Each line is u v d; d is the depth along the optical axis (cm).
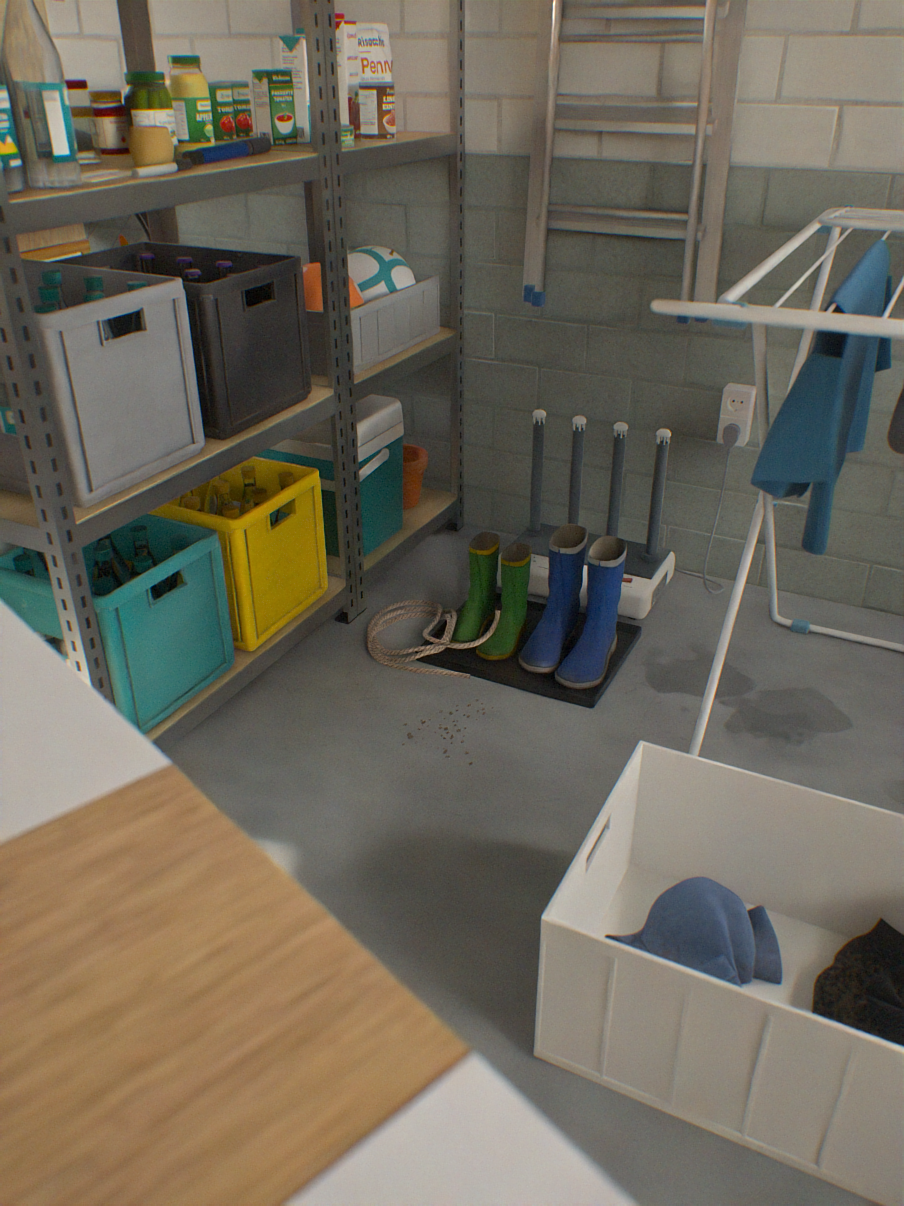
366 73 217.8
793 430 132.4
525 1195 41.7
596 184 224.6
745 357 226.7
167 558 193.7
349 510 222.3
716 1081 120.4
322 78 179.8
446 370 262.9
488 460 269.4
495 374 257.0
